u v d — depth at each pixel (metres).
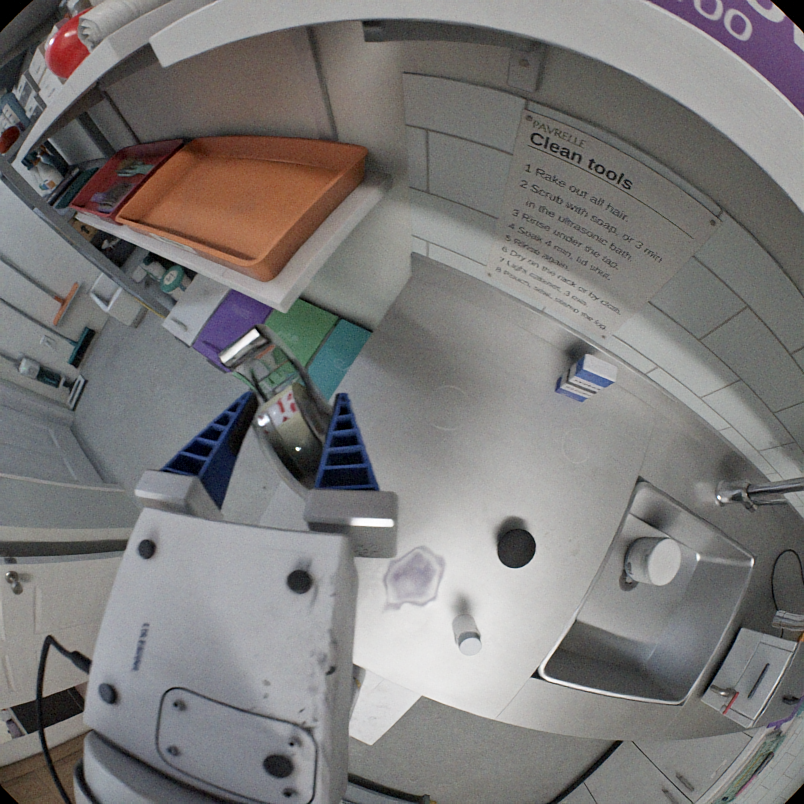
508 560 0.416
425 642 0.421
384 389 0.518
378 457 0.494
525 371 0.512
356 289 0.766
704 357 0.315
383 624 0.432
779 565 0.355
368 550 0.100
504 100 0.199
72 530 0.817
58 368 1.439
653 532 0.616
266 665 0.053
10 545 0.483
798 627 0.107
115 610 0.054
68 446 1.359
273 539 0.078
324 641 0.060
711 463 0.447
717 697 0.253
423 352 0.529
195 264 0.343
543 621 0.415
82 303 1.450
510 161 0.265
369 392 0.518
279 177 0.367
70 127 0.378
